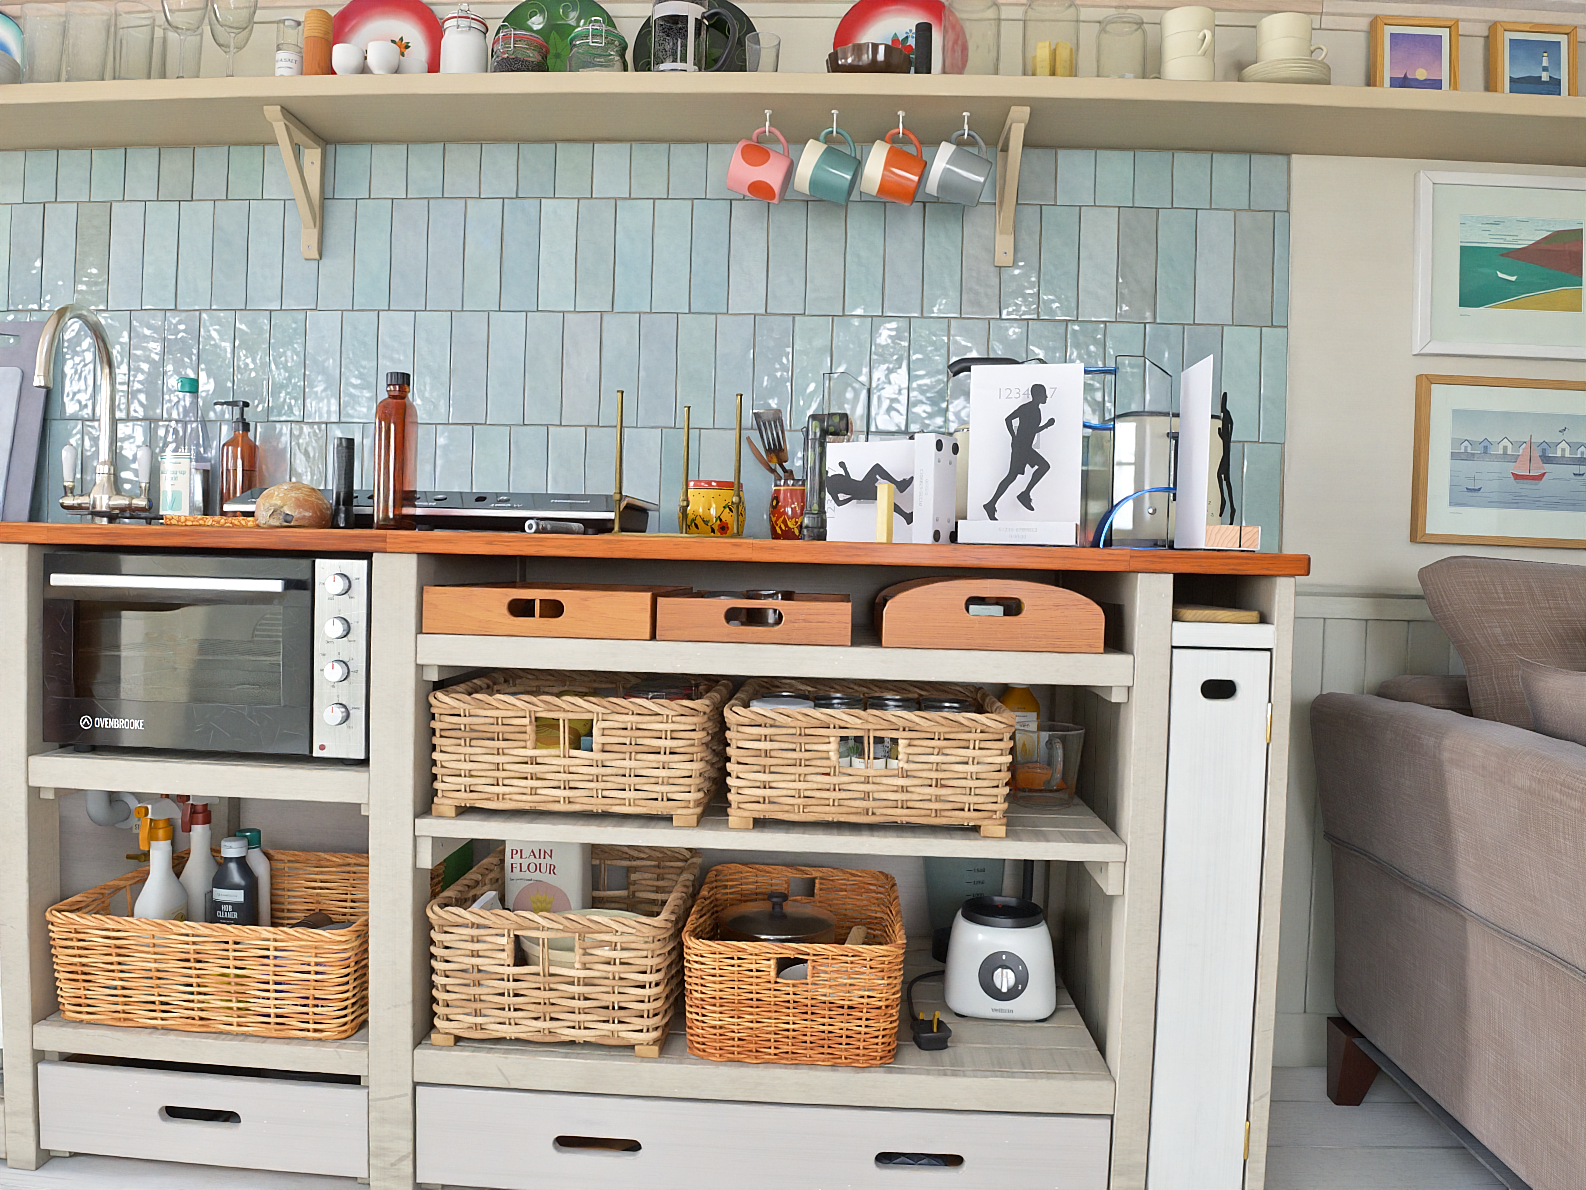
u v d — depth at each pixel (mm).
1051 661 1467
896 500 1683
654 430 2058
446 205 2064
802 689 1867
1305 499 2016
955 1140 1488
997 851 1475
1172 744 1463
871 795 1498
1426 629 2004
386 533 1483
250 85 1857
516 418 2068
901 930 1585
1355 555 2014
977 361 1850
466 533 1479
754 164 1858
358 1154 1525
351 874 1920
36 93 1874
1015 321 2025
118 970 1549
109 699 1534
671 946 1551
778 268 2042
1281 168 1999
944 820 1491
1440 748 1470
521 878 1801
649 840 1494
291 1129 1529
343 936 1530
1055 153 2017
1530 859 1282
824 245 2037
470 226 2064
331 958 1531
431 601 1506
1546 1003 1294
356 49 1886
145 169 2087
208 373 2090
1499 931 1375
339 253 2075
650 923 1509
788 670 1481
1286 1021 2025
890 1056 1524
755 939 1697
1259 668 1456
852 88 1815
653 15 1894
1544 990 1297
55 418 2106
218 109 1913
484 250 2063
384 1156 1518
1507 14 1964
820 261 2038
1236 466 2014
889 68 1838
